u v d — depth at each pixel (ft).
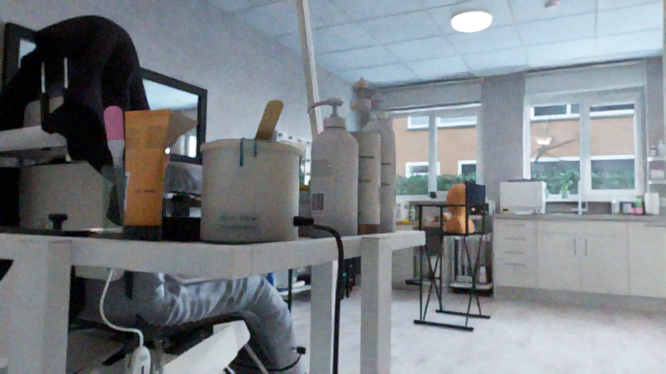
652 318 14.029
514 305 15.729
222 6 13.121
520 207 17.205
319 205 2.222
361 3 12.783
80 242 1.522
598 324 13.100
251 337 6.268
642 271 14.853
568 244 15.821
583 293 15.724
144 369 4.292
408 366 9.149
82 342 5.514
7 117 5.154
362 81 2.411
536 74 18.200
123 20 10.404
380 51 16.499
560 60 17.170
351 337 11.245
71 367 4.930
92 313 4.867
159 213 1.629
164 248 1.371
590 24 13.902
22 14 8.522
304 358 9.542
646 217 14.784
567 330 12.332
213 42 12.945
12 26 8.240
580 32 14.510
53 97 5.040
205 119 12.432
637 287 14.885
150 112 1.650
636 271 14.923
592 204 17.203
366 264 2.032
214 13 12.995
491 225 18.391
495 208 18.381
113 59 4.585
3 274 5.229
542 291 16.277
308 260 1.633
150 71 10.852
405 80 19.972
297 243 1.573
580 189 16.581
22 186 5.159
